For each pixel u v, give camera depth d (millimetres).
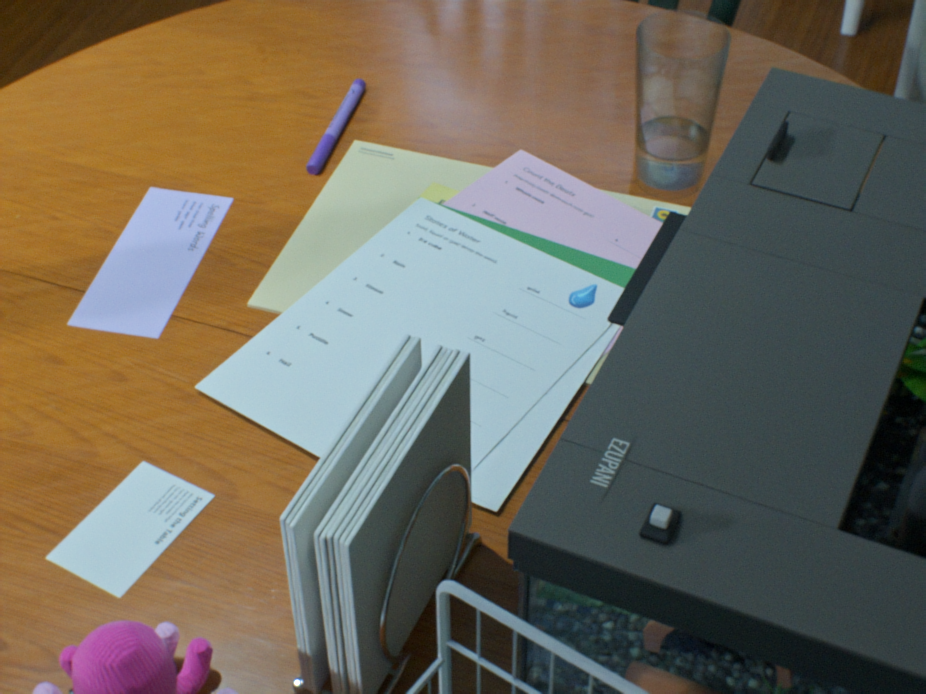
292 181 1341
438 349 938
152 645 892
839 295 824
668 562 695
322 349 1181
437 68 1466
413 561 948
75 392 1157
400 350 939
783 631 672
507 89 1441
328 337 1191
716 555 698
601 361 1174
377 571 888
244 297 1233
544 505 720
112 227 1297
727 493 725
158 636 903
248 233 1291
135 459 1108
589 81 1450
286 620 1006
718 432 753
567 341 1186
